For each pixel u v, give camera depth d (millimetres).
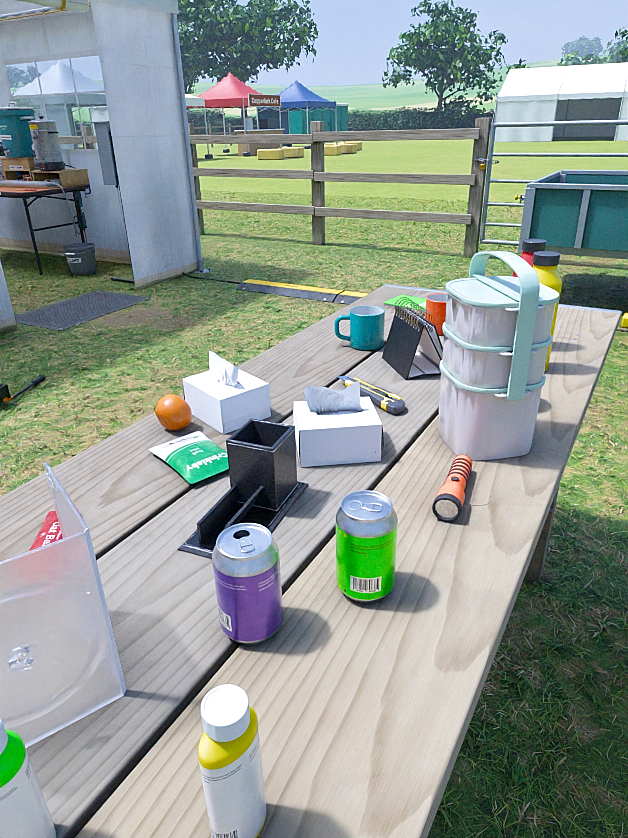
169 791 477
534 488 852
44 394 3037
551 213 3865
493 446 914
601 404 2737
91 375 3255
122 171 4513
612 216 3699
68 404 2920
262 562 564
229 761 387
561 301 4338
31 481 901
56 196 6051
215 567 572
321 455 913
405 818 454
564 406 1090
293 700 549
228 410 1010
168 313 4296
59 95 5504
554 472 889
